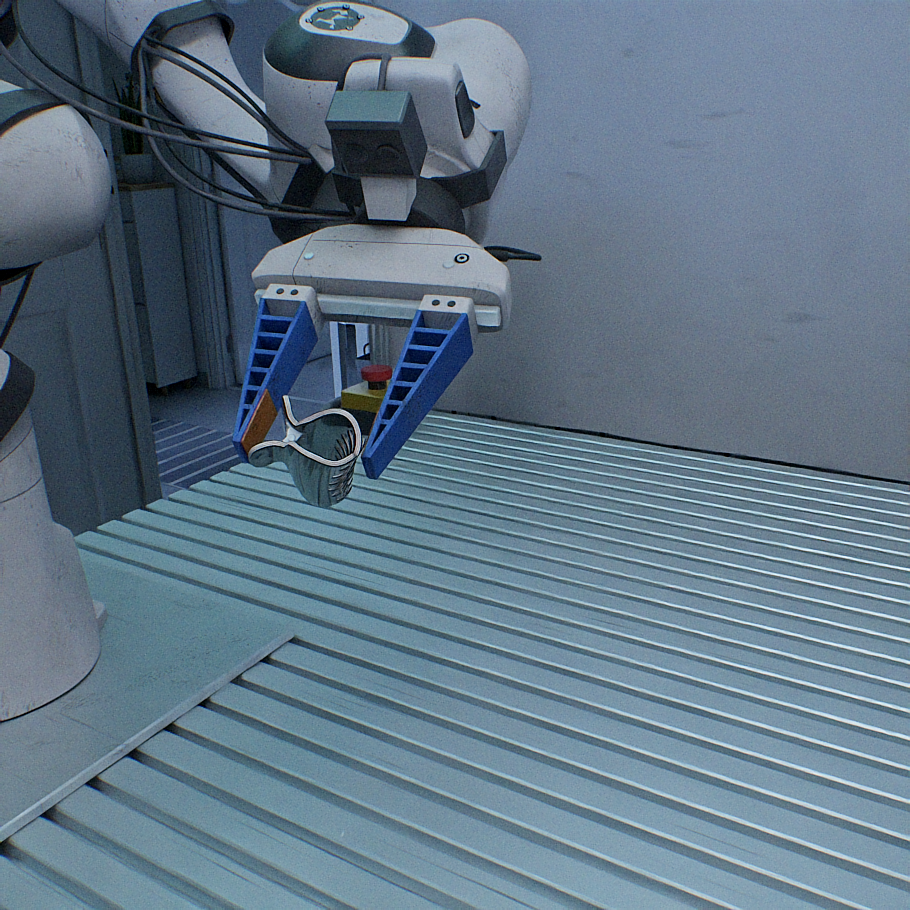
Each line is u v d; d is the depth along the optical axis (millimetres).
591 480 981
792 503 909
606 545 830
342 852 493
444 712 600
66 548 647
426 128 511
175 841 495
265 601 749
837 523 861
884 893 449
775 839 491
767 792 521
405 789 543
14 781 531
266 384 457
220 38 716
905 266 893
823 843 481
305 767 551
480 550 827
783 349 982
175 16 669
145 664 646
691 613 719
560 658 657
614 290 1065
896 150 867
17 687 590
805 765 540
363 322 517
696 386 1043
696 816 514
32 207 534
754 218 957
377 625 707
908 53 838
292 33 571
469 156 520
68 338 2225
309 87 569
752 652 667
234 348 4682
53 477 2242
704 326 1017
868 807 506
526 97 611
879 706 597
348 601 744
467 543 841
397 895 457
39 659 600
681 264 1010
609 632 691
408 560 818
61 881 478
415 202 509
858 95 871
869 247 906
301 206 635
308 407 4327
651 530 858
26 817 507
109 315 2308
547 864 473
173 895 460
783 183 932
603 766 545
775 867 467
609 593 753
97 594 746
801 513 885
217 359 4615
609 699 608
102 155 569
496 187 555
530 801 518
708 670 637
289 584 775
